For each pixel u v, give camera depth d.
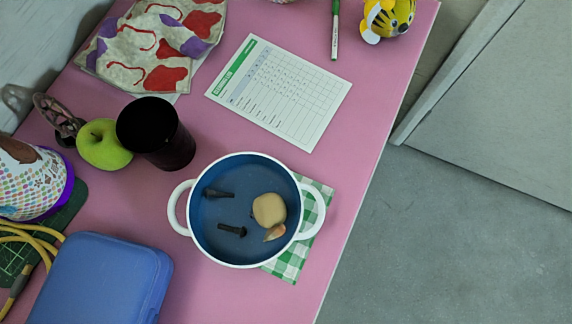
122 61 0.570
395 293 1.156
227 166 0.501
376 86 0.567
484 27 0.685
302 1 0.623
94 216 0.501
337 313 1.137
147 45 0.556
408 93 1.013
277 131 0.540
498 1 0.624
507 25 0.677
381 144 0.535
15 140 0.439
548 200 1.229
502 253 1.196
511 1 0.615
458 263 1.186
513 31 0.683
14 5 0.472
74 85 0.569
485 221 1.231
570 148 0.925
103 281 0.402
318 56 0.586
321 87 0.565
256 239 0.481
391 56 0.585
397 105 0.557
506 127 0.962
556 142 0.928
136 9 0.611
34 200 0.455
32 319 0.389
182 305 0.462
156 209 0.504
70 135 0.491
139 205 0.505
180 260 0.481
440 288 1.161
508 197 1.259
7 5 0.463
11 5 0.468
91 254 0.412
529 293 1.155
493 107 0.911
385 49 0.590
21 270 0.474
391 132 1.273
